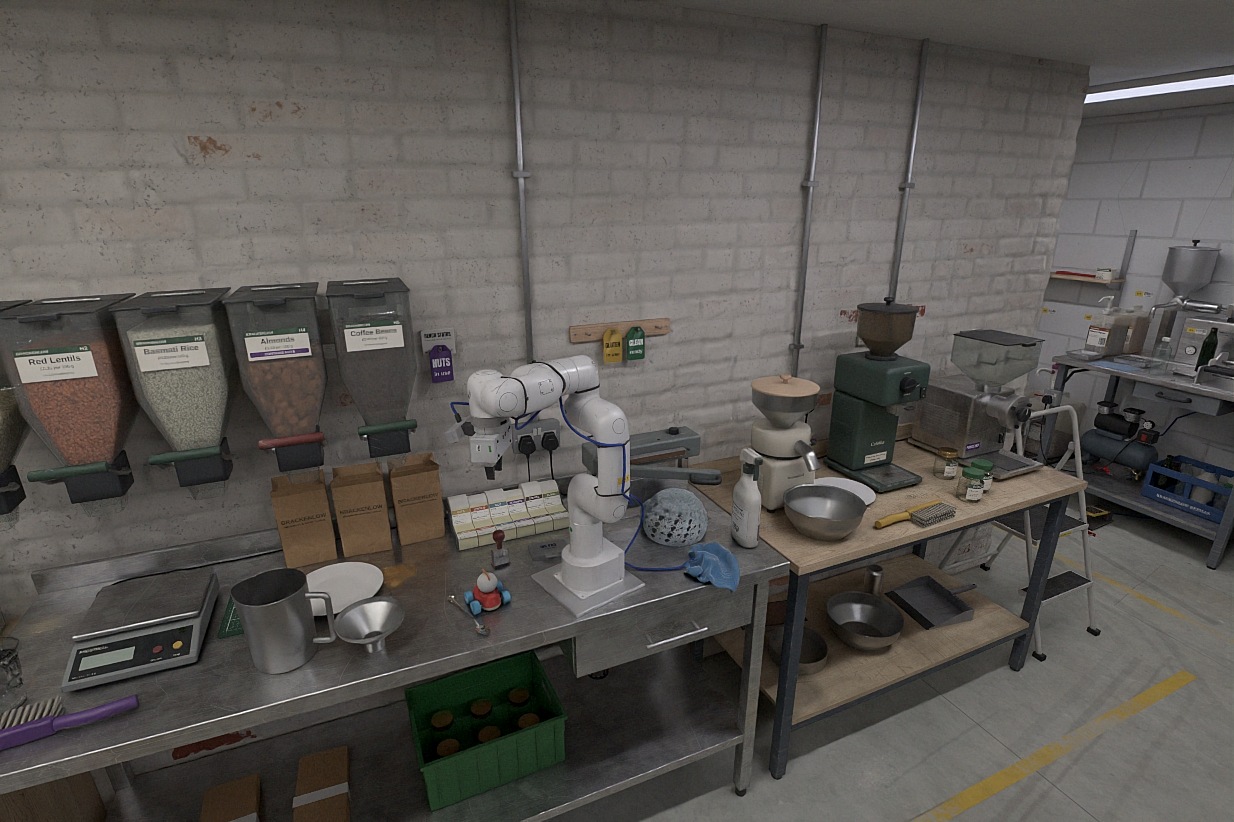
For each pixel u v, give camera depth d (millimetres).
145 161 1325
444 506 1826
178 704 1140
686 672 2055
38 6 1185
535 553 1613
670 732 1819
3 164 1234
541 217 1705
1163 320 3462
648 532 1695
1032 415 2432
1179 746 2029
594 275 1819
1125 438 3610
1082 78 2381
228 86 1346
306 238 1499
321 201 1490
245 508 1629
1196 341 3300
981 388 2199
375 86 1457
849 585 2554
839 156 2033
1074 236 3997
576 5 1577
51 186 1275
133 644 1235
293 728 1881
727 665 2451
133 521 1532
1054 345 4216
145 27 1257
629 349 1901
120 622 1259
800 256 2096
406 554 1641
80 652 1207
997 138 2293
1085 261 3957
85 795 1615
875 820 1814
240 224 1433
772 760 1945
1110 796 1863
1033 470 2200
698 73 1759
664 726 1841
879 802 1870
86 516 1484
